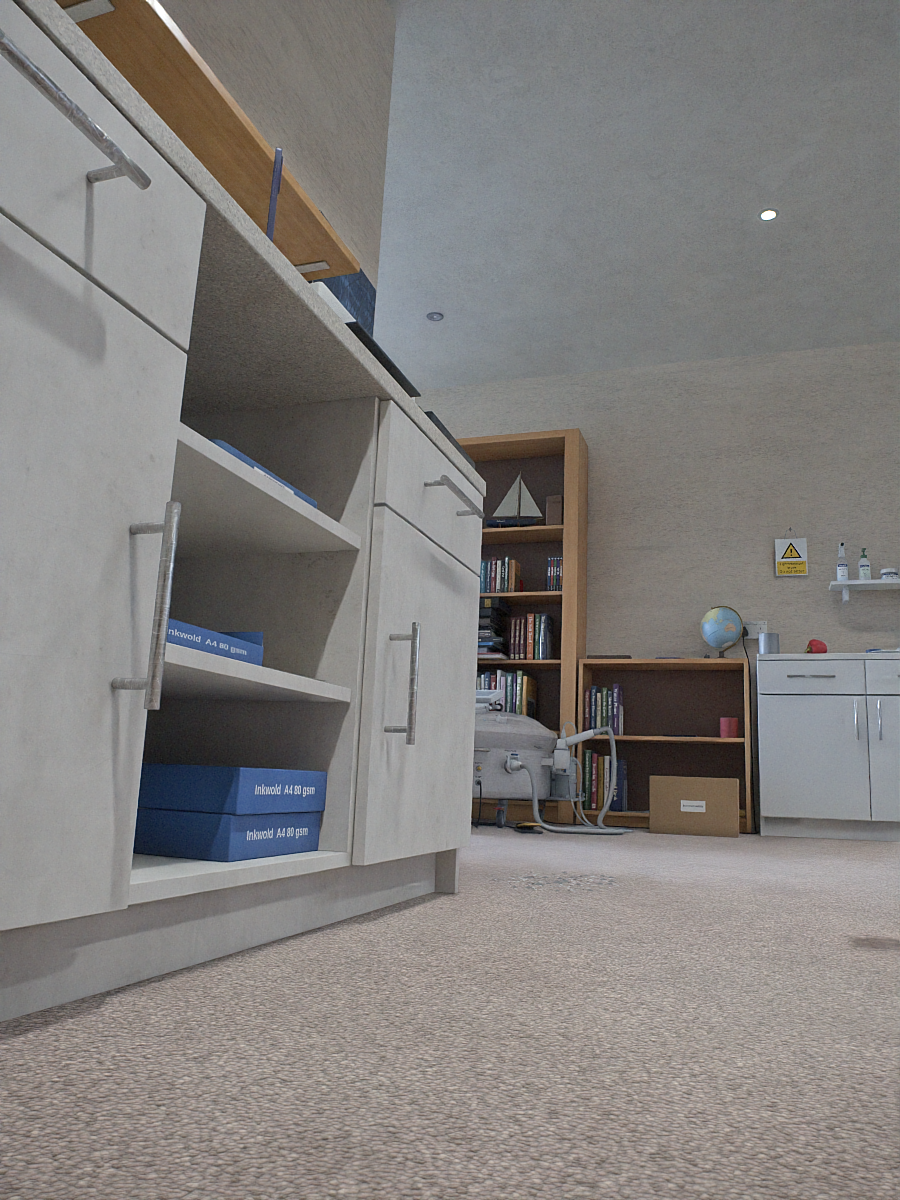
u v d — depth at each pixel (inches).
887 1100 22.05
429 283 163.23
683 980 35.66
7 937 25.90
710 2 100.19
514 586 180.81
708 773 169.45
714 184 132.01
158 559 29.73
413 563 52.27
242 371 47.17
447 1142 18.75
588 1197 16.40
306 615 48.15
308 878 43.76
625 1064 24.57
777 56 107.35
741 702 170.13
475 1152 18.29
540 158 128.39
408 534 51.62
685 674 174.69
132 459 28.56
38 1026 25.33
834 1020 29.92
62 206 25.69
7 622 23.51
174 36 48.88
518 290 164.26
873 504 170.55
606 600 184.07
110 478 27.54
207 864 36.08
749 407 182.48
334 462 49.57
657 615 179.98
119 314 28.07
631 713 176.58
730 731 161.93
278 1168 17.07
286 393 49.74
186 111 54.75
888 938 47.12
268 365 46.35
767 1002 32.31
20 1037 24.20
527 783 146.30
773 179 130.07
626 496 187.24
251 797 38.59
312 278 73.53
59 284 25.56
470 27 105.62
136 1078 21.62
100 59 27.15
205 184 32.60
